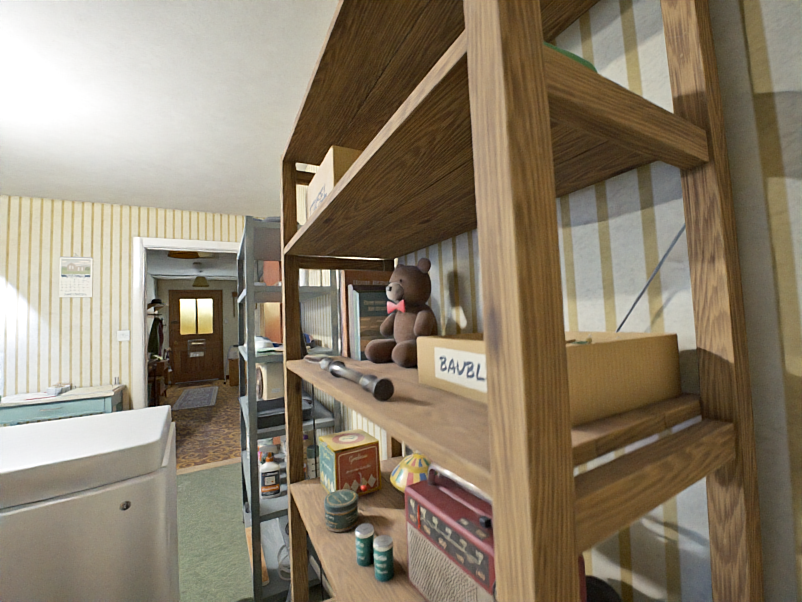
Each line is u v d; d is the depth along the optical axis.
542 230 0.216
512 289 0.206
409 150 0.391
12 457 0.877
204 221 3.185
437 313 0.949
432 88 0.285
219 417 4.729
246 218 1.524
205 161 2.201
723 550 0.355
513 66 0.215
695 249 0.377
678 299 0.444
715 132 0.367
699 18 0.372
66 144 1.897
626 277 0.503
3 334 2.482
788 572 0.351
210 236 3.200
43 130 1.748
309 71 1.444
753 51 0.372
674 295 0.448
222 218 3.260
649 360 0.375
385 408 0.407
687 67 0.379
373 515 0.763
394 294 0.775
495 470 0.221
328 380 0.613
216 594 1.597
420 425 0.338
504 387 0.213
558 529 0.205
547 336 0.212
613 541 0.521
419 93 0.303
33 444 0.977
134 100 1.563
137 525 0.917
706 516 0.417
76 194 2.613
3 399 2.308
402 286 0.778
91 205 2.789
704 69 0.367
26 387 2.524
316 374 0.687
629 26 0.491
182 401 5.788
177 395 6.334
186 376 7.612
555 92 0.241
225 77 1.452
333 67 0.624
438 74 0.276
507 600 0.211
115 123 1.732
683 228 0.419
